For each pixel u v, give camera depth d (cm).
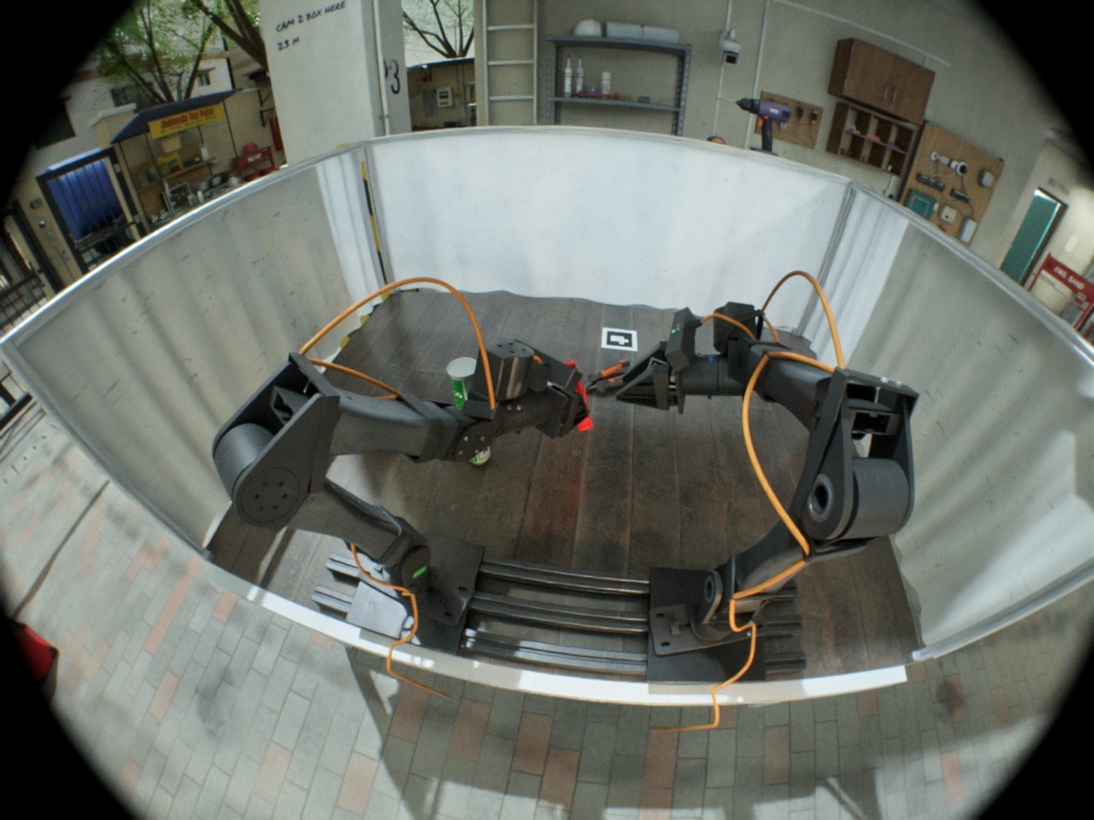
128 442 43.0
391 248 121.7
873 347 80.9
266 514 26.1
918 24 126.8
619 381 95.0
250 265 67.9
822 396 26.6
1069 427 26.9
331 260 97.2
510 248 118.7
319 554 62.4
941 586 48.4
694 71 204.4
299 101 97.8
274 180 64.3
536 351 58.1
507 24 198.4
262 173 447.1
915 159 187.2
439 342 109.3
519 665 51.7
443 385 96.2
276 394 28.8
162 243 44.6
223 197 52.6
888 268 73.5
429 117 743.1
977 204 186.9
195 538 57.9
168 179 300.9
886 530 23.0
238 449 25.0
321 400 27.2
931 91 155.2
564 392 60.2
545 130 88.5
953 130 166.6
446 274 126.8
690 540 67.4
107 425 38.7
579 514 71.6
